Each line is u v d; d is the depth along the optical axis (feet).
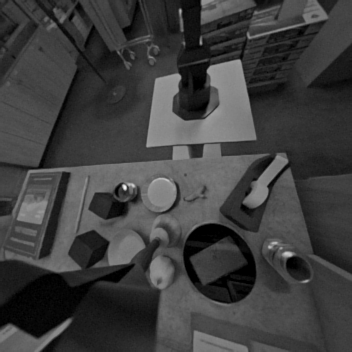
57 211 1.119
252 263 0.584
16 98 4.757
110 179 1.089
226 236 0.650
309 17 2.052
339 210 0.507
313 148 2.757
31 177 1.299
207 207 0.789
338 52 2.411
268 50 2.471
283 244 0.547
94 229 0.984
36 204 1.139
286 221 0.647
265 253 0.587
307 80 3.158
